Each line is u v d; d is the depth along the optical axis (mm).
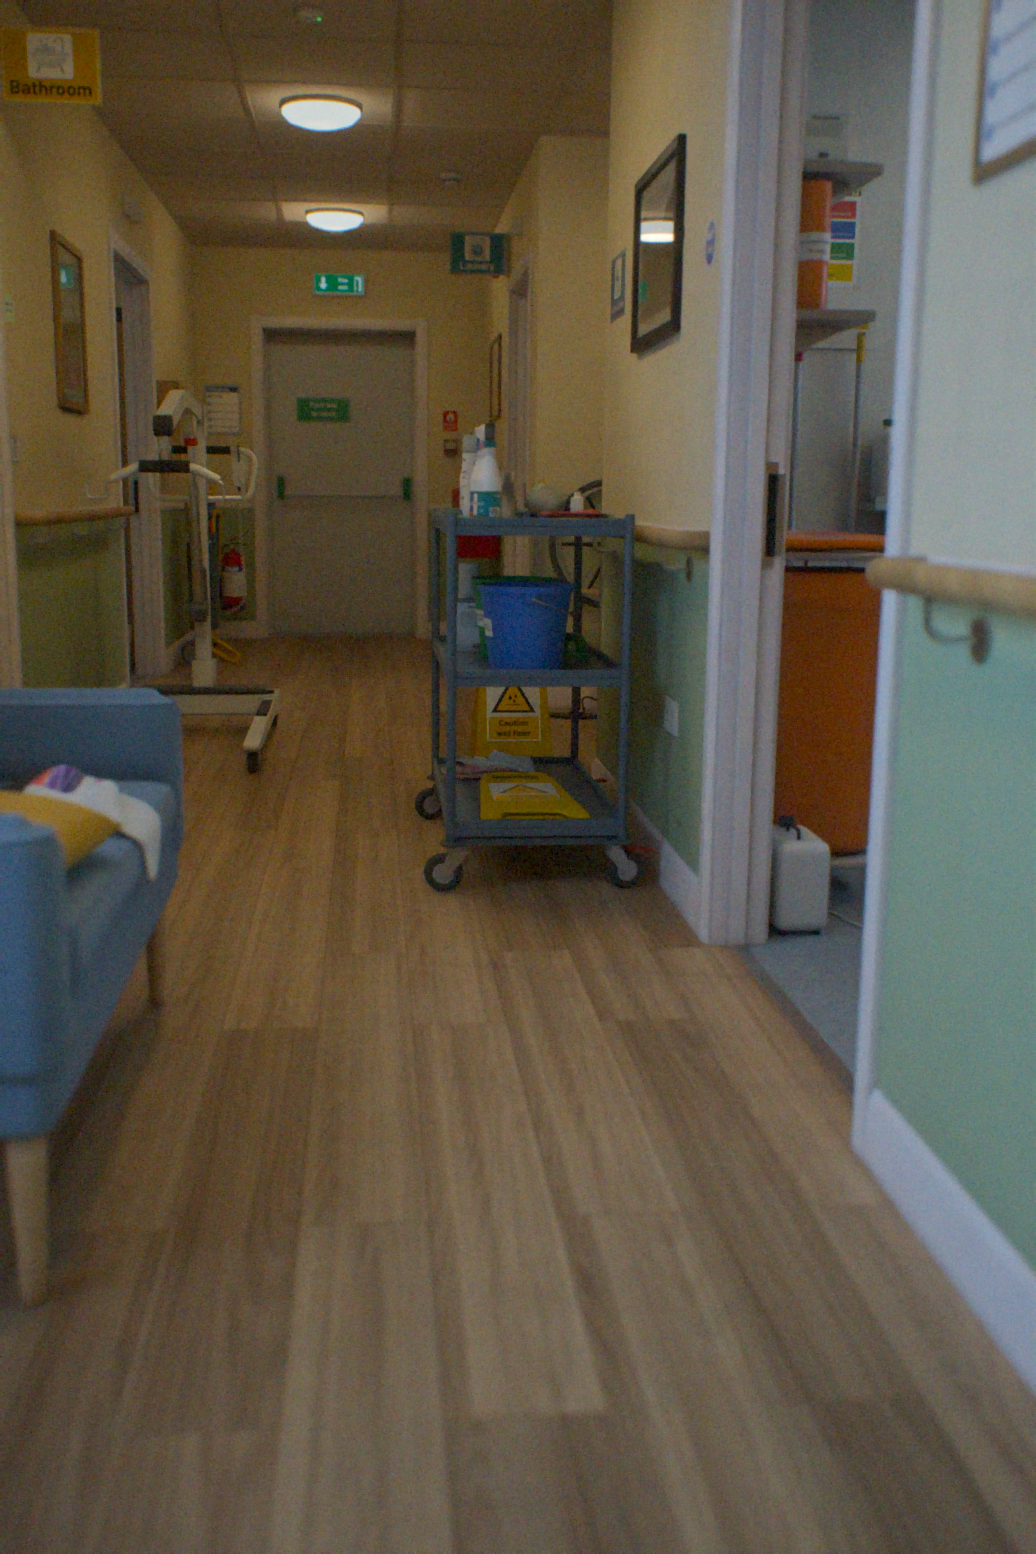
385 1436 1588
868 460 4781
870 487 4798
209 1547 1419
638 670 4205
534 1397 1659
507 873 3937
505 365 8229
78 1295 1858
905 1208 2078
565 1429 1603
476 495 3732
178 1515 1463
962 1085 1912
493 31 5057
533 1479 1521
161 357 8102
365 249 9650
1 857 1680
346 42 5197
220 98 5962
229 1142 2298
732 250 3054
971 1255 1849
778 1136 2340
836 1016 2882
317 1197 2122
